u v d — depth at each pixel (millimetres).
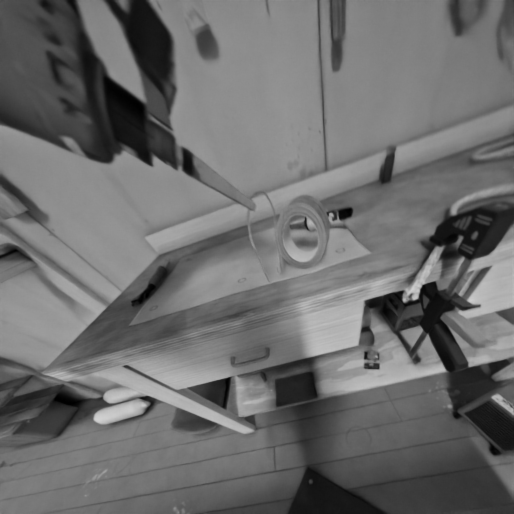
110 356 348
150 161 195
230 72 463
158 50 137
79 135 158
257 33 428
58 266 760
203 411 705
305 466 903
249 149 572
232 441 1073
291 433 1020
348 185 665
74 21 133
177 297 429
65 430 1466
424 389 997
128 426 1335
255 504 864
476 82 530
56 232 670
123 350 340
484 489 708
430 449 826
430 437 854
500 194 358
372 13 428
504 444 703
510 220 196
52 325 983
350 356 976
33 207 609
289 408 1118
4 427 1270
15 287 803
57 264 754
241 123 530
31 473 1278
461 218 233
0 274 617
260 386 994
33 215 625
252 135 551
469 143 620
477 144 624
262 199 663
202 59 444
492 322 900
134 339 353
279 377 1001
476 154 525
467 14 445
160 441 1190
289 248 350
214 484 950
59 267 764
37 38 123
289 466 919
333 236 434
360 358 953
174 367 422
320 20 426
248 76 471
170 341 338
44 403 1233
